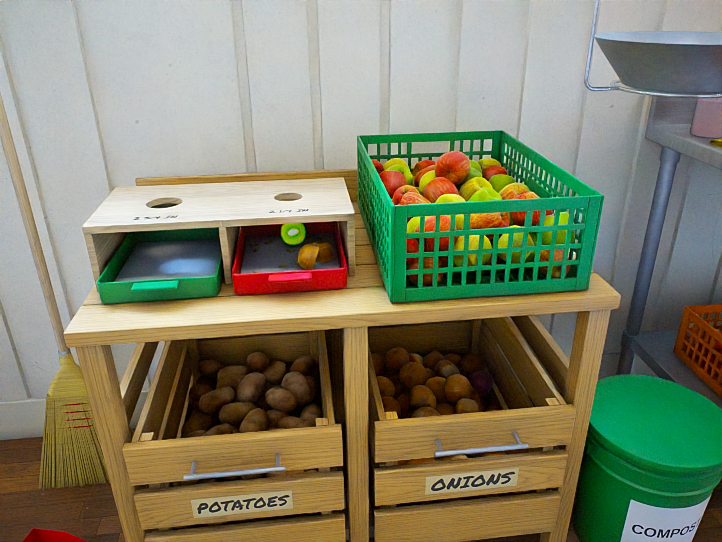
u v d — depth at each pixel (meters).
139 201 1.201
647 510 1.266
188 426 1.445
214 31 1.407
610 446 1.252
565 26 1.499
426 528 1.291
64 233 1.572
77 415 1.552
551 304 1.092
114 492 1.167
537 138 1.617
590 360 1.169
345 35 1.445
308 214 1.123
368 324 1.063
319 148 1.571
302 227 1.288
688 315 1.658
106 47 1.394
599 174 1.684
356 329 1.074
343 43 1.453
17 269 1.599
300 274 1.097
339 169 1.563
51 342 1.703
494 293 1.094
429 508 1.273
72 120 1.454
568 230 1.057
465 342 1.777
